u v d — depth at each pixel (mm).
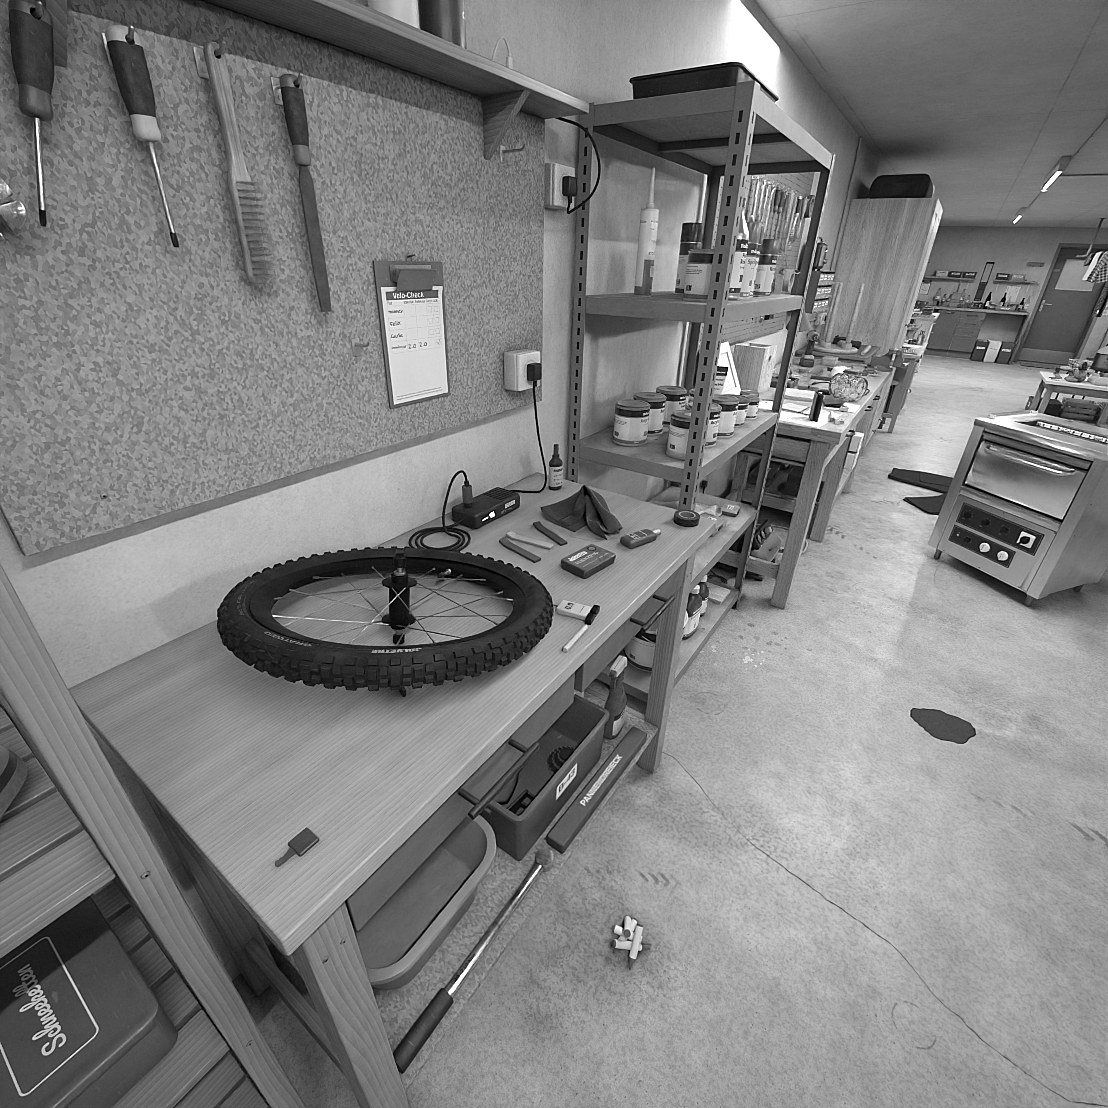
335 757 673
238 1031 694
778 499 3259
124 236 647
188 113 662
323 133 802
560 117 1187
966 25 1978
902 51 2249
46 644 730
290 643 642
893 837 1531
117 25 557
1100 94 2622
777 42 2141
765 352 2565
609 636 950
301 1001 1002
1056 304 9818
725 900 1369
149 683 778
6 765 538
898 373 5951
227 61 679
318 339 892
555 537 1213
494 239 1150
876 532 3330
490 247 1147
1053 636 2409
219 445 811
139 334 689
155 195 660
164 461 756
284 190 781
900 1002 1178
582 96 1296
